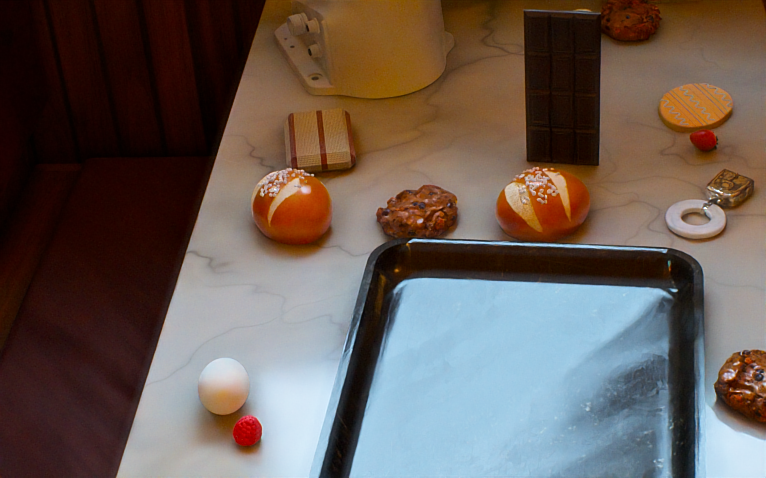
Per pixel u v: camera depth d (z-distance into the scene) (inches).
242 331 52.97
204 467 47.71
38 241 79.33
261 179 60.50
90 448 64.47
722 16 68.59
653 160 59.65
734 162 59.17
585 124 58.42
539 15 55.99
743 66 64.94
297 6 67.37
